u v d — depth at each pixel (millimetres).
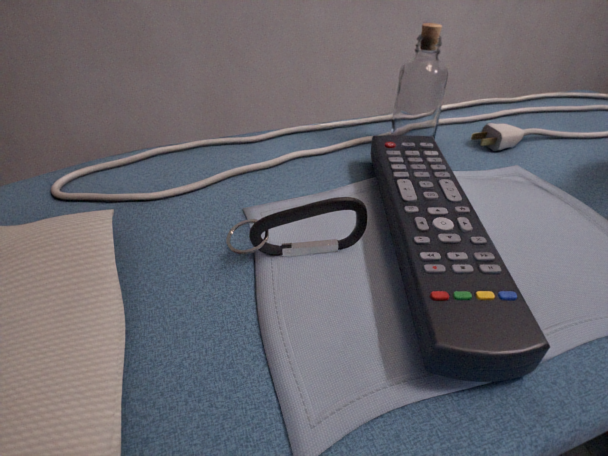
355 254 236
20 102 352
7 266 193
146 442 150
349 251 238
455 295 176
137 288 215
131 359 179
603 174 316
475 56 485
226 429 155
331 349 183
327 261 231
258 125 445
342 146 343
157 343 186
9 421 142
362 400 163
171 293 212
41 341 174
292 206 275
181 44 369
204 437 152
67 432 140
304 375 172
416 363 177
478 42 475
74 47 341
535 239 248
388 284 216
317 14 394
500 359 154
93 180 304
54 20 325
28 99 353
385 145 296
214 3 358
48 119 368
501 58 500
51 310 184
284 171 316
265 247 227
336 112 468
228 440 151
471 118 393
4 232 219
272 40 395
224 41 380
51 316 182
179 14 354
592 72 568
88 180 304
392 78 465
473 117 394
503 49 493
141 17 345
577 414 160
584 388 168
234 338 189
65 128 378
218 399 165
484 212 271
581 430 158
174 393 167
